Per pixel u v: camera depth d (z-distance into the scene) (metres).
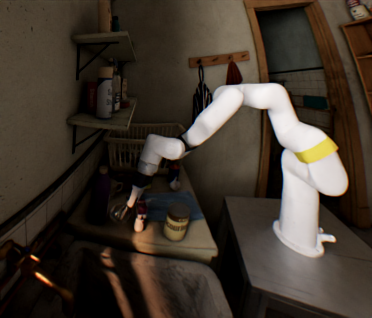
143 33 1.326
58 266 0.160
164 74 1.138
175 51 1.154
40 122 0.381
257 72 0.748
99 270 0.169
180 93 1.029
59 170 0.419
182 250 0.153
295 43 0.954
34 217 0.247
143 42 1.301
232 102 0.302
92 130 0.755
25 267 0.101
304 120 0.632
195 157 0.777
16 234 0.179
